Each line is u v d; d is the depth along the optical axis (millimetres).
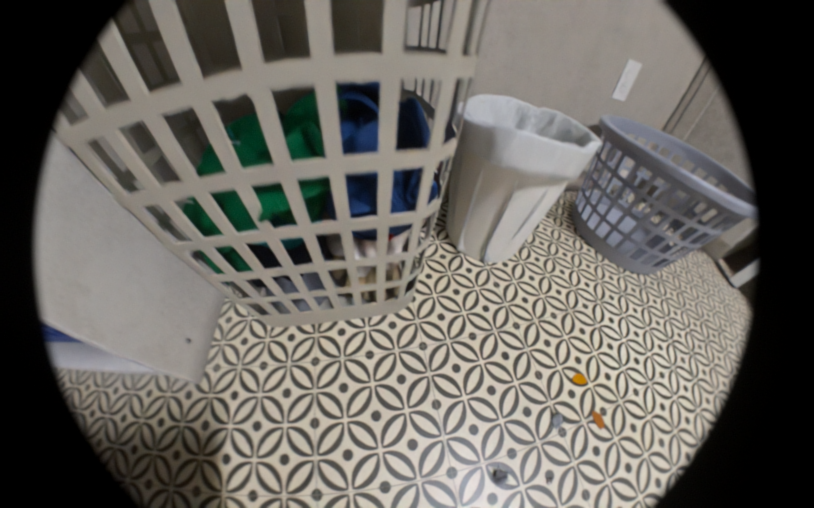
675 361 320
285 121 262
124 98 159
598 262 508
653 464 214
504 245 449
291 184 166
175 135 240
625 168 583
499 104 425
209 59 256
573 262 508
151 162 203
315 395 321
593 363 342
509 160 287
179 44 80
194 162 279
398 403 317
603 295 441
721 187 426
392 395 325
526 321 407
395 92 127
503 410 305
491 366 353
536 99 488
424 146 180
